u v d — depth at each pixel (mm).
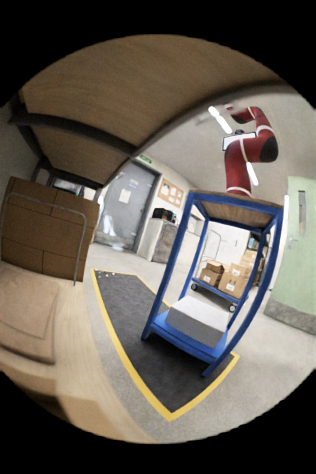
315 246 606
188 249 3163
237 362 361
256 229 556
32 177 531
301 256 785
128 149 342
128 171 2646
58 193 447
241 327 288
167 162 2850
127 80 88
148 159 2680
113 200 2614
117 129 248
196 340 416
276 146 263
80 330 285
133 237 3065
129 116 195
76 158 451
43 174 756
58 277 507
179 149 2193
